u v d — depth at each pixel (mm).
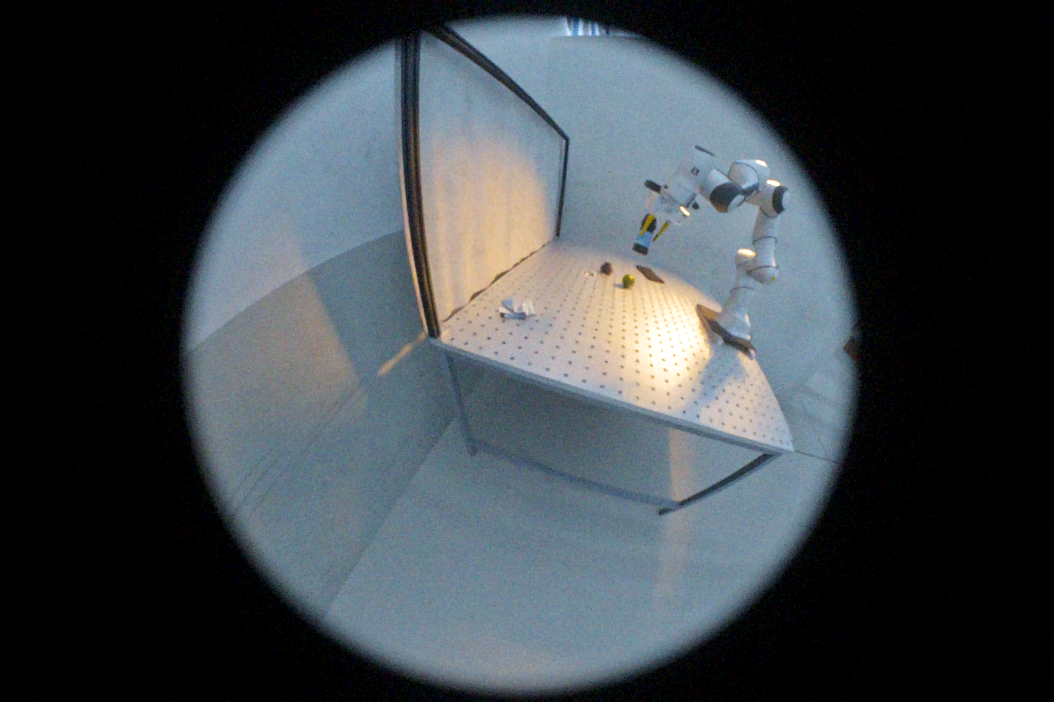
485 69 317
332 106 204
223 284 182
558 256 1340
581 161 1346
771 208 371
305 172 253
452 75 280
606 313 825
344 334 551
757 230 490
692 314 918
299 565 350
